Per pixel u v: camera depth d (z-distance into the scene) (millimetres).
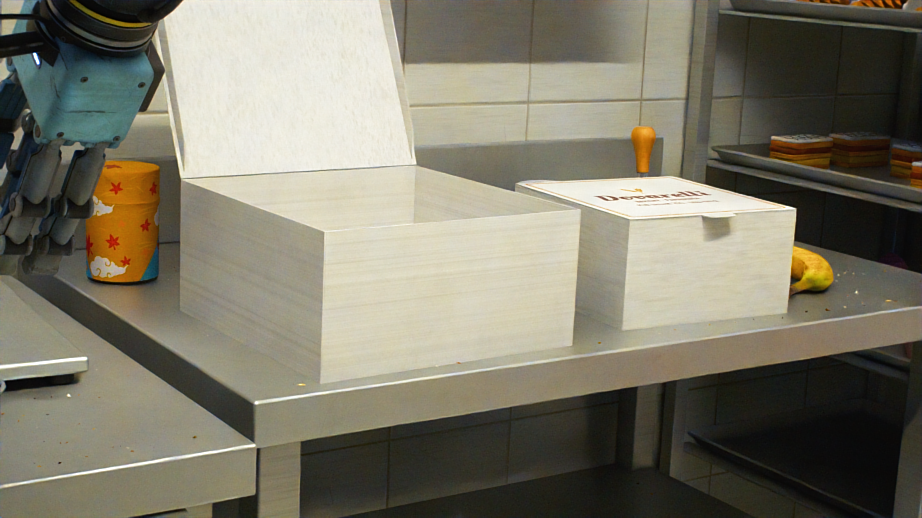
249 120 1467
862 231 2441
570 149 2042
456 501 2010
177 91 1431
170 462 1038
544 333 1356
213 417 1128
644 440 2161
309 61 1522
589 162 2065
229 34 1478
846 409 2468
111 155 1704
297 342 1250
